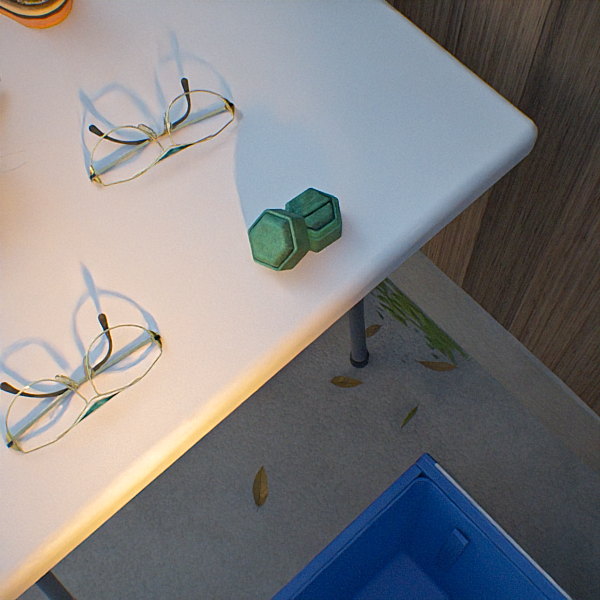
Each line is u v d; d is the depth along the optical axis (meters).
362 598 1.458
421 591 1.460
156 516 1.520
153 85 0.949
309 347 1.632
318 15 0.980
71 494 0.785
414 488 1.248
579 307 1.267
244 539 1.503
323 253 0.870
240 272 0.864
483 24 1.047
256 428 1.576
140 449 0.799
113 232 0.883
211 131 0.926
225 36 0.972
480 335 1.539
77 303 0.854
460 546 1.245
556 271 1.255
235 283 0.859
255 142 0.919
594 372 1.345
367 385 1.602
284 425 1.577
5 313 0.852
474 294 1.483
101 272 0.866
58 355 0.835
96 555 1.498
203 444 1.567
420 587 1.463
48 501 0.783
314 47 0.964
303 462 1.551
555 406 1.492
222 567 1.486
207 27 0.977
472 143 0.914
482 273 1.419
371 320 1.650
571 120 1.035
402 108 0.932
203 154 0.915
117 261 0.871
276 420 1.581
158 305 0.852
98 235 0.882
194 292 0.857
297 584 1.182
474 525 1.206
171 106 0.938
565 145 1.071
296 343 0.845
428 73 0.948
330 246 0.873
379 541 1.319
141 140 0.919
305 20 0.978
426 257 1.528
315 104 0.936
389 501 1.222
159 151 0.918
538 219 1.209
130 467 0.794
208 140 0.921
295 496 1.529
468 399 1.589
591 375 1.358
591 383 1.372
